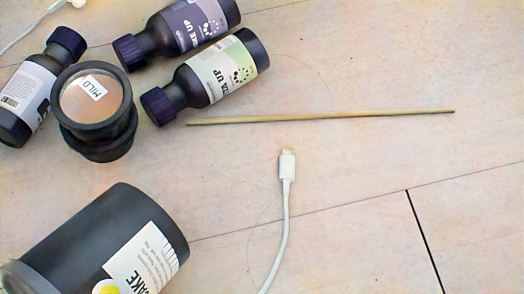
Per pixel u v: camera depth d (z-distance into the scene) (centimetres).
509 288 64.7
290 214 67.5
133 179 68.9
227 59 69.3
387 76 72.7
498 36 74.3
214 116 71.3
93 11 76.0
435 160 69.3
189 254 62.5
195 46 72.8
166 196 68.2
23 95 68.2
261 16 75.5
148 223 59.5
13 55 74.1
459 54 73.6
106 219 59.2
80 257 57.3
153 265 59.4
